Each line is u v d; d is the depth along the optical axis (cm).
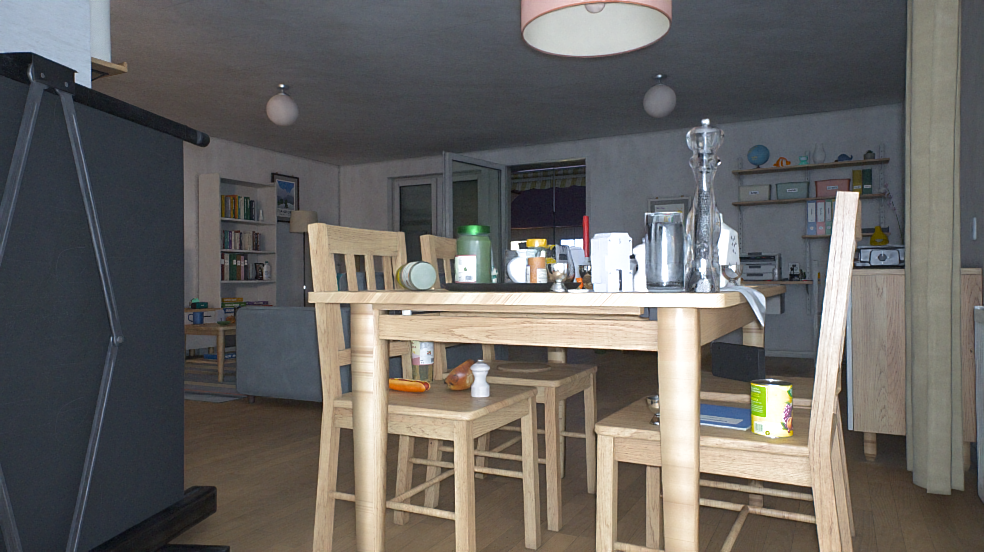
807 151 646.3
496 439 321.7
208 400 432.7
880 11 403.9
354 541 197.9
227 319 551.0
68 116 151.2
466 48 456.3
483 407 163.1
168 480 196.5
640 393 449.4
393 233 210.2
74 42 221.0
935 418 221.7
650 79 530.3
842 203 121.4
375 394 153.3
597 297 119.1
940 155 221.9
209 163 727.1
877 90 571.9
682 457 120.8
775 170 646.7
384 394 156.4
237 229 755.9
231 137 734.8
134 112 181.4
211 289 703.5
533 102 594.8
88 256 165.5
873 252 281.0
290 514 221.4
